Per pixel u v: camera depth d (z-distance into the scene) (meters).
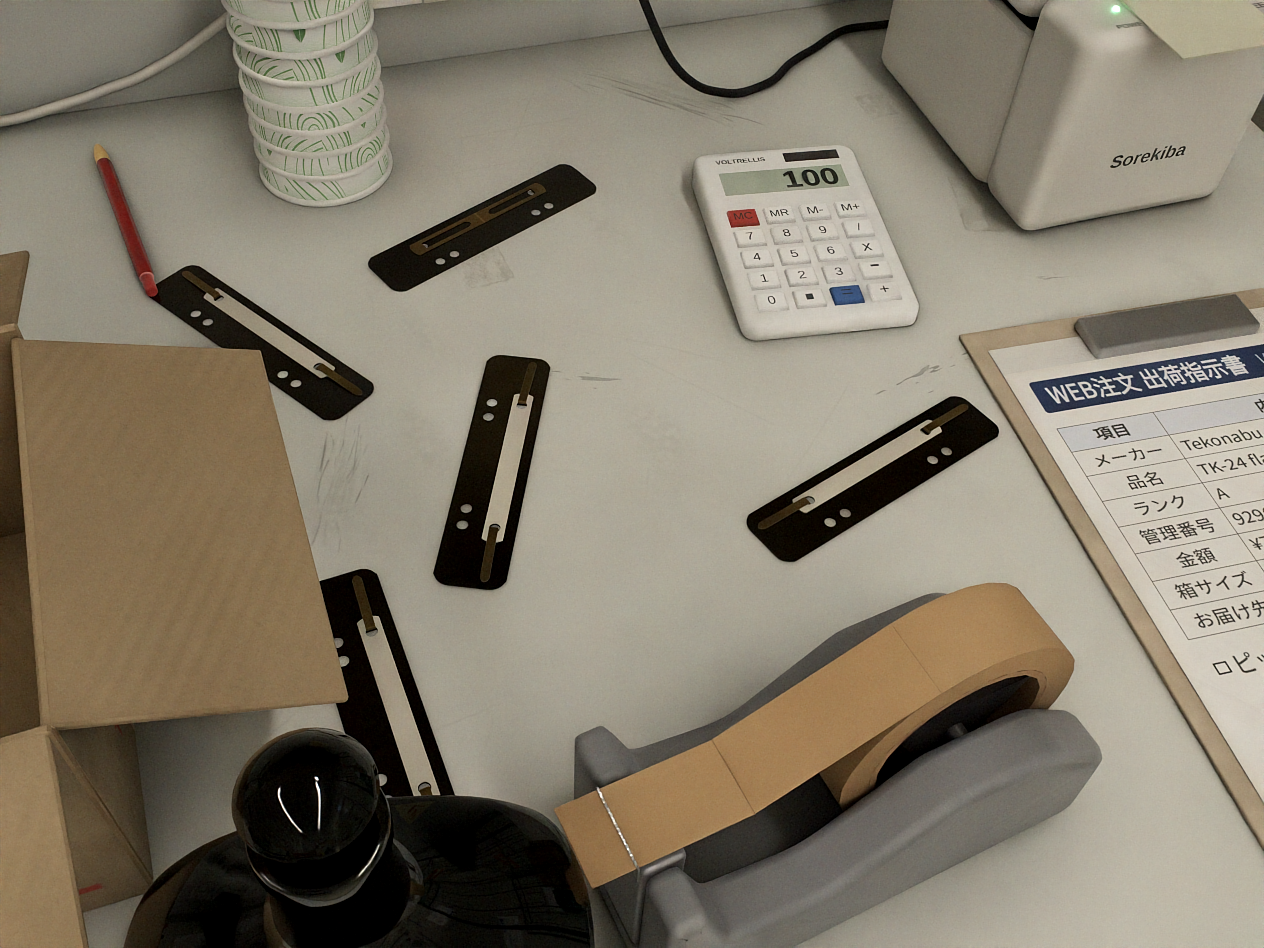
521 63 0.843
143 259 0.690
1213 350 0.683
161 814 0.494
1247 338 0.690
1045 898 0.486
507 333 0.675
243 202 0.738
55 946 0.358
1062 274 0.725
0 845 0.365
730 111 0.816
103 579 0.427
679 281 0.708
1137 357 0.677
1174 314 0.690
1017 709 0.472
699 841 0.479
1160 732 0.535
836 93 0.834
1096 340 0.674
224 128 0.783
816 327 0.677
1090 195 0.728
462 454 0.619
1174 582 0.581
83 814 0.417
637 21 0.867
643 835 0.406
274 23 0.646
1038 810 0.481
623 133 0.796
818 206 0.725
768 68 0.850
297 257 0.708
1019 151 0.719
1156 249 0.742
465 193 0.751
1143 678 0.552
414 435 0.626
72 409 0.474
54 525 0.435
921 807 0.431
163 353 0.513
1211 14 0.657
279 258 0.707
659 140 0.793
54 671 0.396
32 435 0.458
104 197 0.736
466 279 0.702
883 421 0.645
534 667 0.543
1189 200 0.774
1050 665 0.441
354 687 0.532
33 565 0.421
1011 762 0.437
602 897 0.479
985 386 0.664
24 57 0.753
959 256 0.731
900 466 0.624
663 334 0.680
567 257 0.717
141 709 0.398
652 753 0.463
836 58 0.861
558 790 0.507
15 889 0.362
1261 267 0.736
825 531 0.596
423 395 0.644
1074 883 0.490
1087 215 0.742
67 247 0.706
